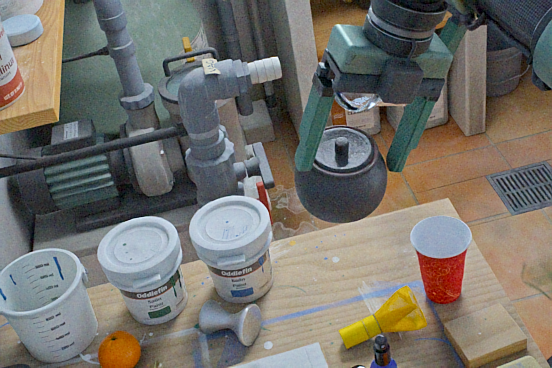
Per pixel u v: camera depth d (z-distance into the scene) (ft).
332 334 3.533
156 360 3.574
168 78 6.222
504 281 6.861
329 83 2.400
